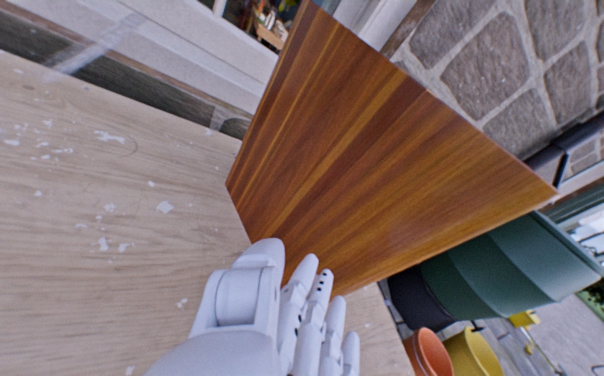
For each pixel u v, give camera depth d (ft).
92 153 0.985
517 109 2.511
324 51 0.726
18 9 1.142
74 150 0.948
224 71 1.714
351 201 0.689
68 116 1.038
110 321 0.666
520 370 6.511
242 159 1.157
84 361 0.588
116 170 0.996
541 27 1.819
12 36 1.152
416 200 0.551
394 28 1.747
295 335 0.320
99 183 0.916
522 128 2.800
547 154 3.071
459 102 2.235
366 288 1.445
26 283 0.620
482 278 3.895
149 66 1.481
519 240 3.649
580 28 1.915
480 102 2.298
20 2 1.142
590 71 2.335
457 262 4.259
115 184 0.951
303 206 0.847
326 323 0.443
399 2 1.621
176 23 1.599
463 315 4.294
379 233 0.628
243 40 1.772
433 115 0.512
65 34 1.223
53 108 1.021
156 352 0.678
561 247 3.315
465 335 4.444
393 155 0.585
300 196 0.855
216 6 1.597
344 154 0.696
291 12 10.605
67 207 0.796
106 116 1.164
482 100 2.283
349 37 0.656
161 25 1.589
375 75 0.606
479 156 0.457
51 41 1.203
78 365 0.578
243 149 1.143
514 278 3.604
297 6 10.010
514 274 3.601
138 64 1.435
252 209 1.118
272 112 0.947
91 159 0.964
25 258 0.651
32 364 0.539
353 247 0.695
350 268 0.708
